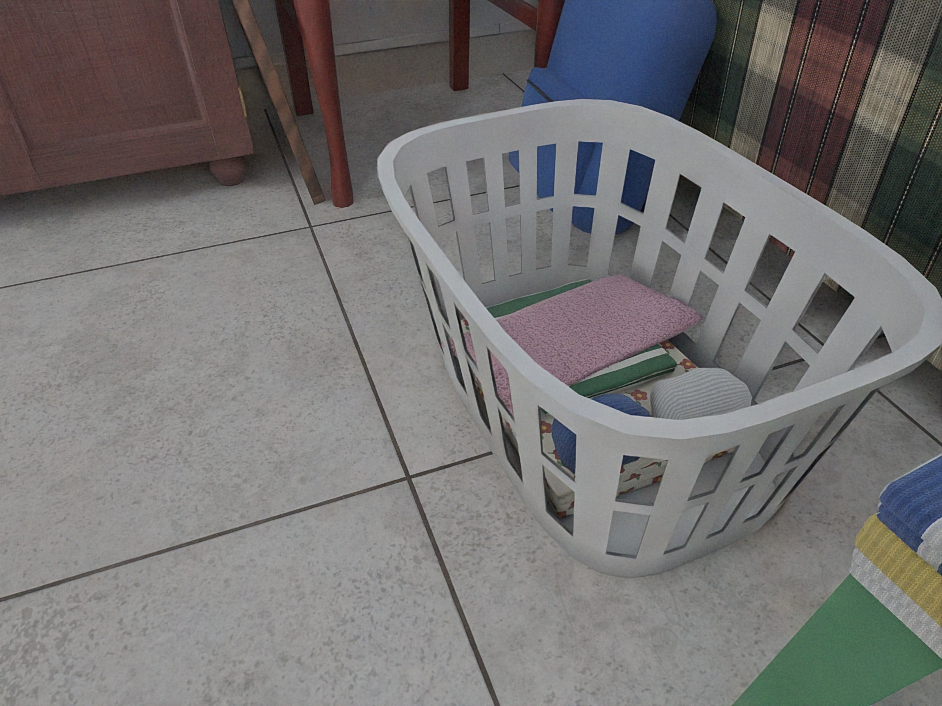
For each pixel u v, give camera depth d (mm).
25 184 1122
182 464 783
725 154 764
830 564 674
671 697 583
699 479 750
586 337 816
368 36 1552
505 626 632
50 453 799
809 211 676
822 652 427
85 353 932
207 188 1280
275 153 1386
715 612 639
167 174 1325
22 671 609
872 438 795
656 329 829
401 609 647
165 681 600
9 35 998
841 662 415
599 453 519
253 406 851
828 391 483
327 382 881
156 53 1076
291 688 594
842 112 811
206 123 1165
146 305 1011
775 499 648
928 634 319
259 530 715
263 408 848
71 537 713
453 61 1568
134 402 860
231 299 1018
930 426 807
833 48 801
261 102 1547
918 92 717
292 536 709
